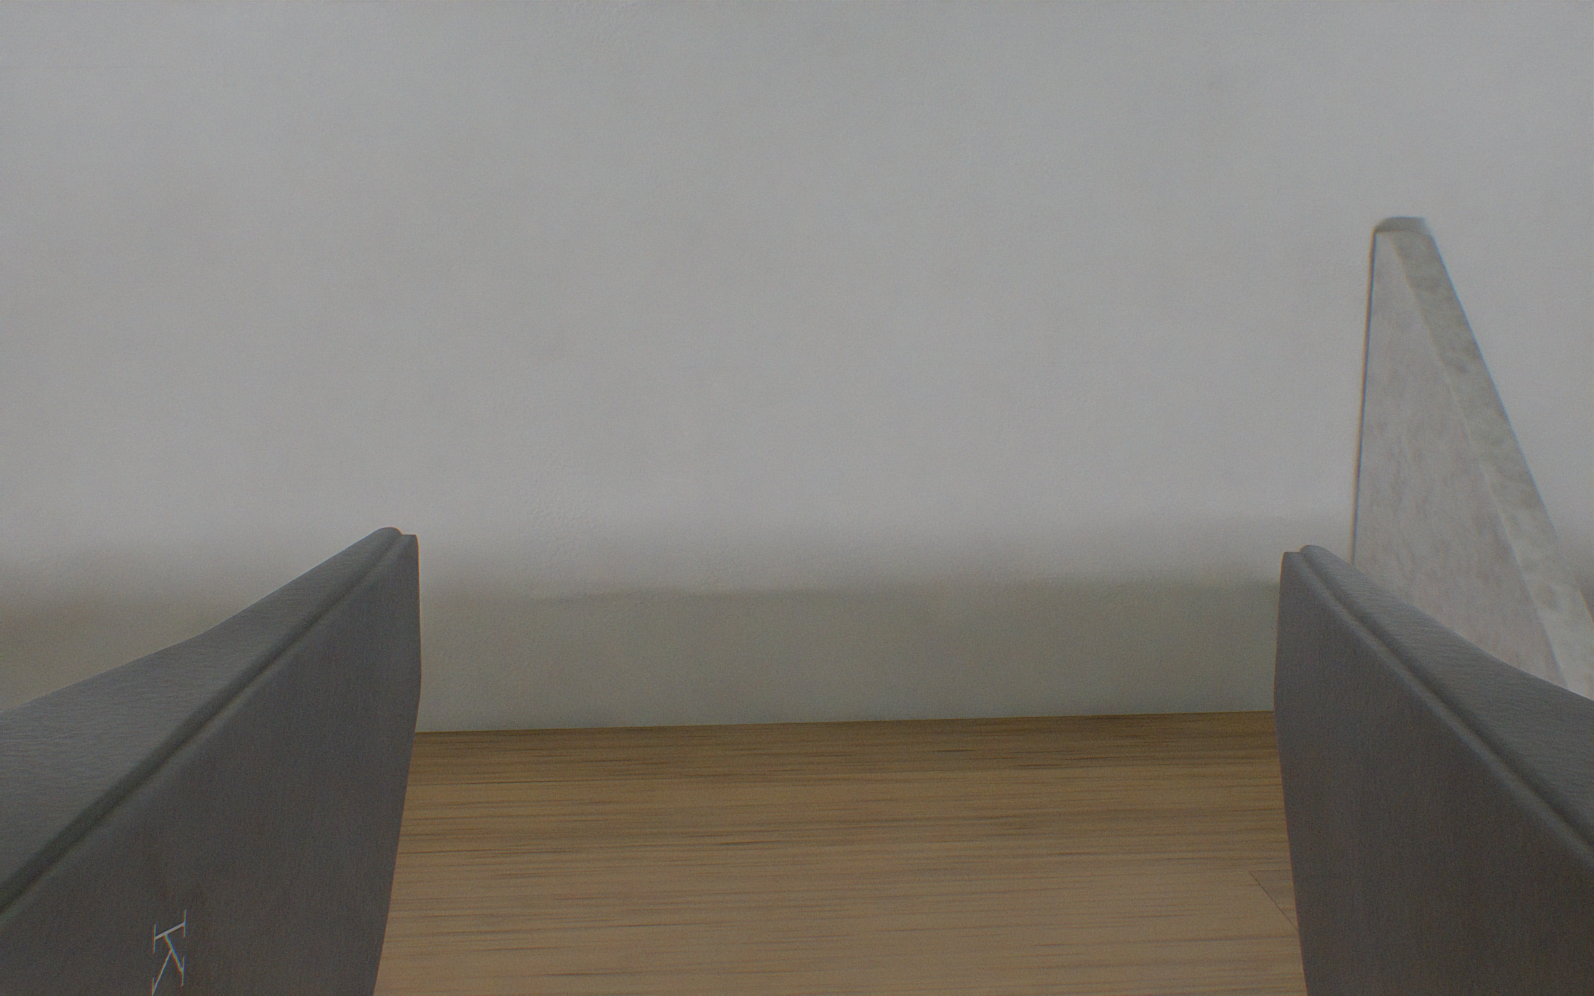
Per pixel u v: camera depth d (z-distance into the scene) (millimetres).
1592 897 96
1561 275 593
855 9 556
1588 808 102
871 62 559
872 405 578
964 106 564
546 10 547
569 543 576
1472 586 522
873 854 498
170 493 561
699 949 447
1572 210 589
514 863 490
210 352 554
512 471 570
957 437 582
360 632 138
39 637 564
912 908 469
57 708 113
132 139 541
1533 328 595
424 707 580
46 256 545
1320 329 588
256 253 551
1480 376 537
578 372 567
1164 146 572
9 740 108
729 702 590
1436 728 117
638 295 564
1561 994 100
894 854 499
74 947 95
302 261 552
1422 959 119
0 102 536
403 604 150
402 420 564
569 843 502
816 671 591
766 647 588
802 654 590
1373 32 573
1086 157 571
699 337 568
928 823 518
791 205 564
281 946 124
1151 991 431
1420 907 120
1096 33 564
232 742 114
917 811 525
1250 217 579
